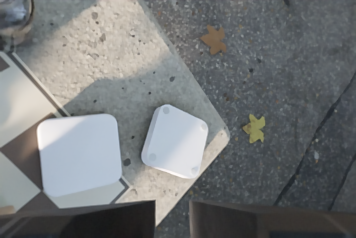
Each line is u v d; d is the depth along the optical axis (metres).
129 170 0.284
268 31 1.479
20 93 0.239
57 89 0.254
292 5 1.588
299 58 1.598
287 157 1.503
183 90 0.323
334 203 1.685
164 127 0.287
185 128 0.301
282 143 1.489
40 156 0.235
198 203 0.091
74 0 0.266
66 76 0.259
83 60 0.267
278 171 1.462
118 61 0.285
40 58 0.249
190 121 0.306
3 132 0.232
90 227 0.053
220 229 0.068
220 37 1.305
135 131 0.290
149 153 0.272
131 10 0.295
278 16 1.524
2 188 0.230
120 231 0.069
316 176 1.617
